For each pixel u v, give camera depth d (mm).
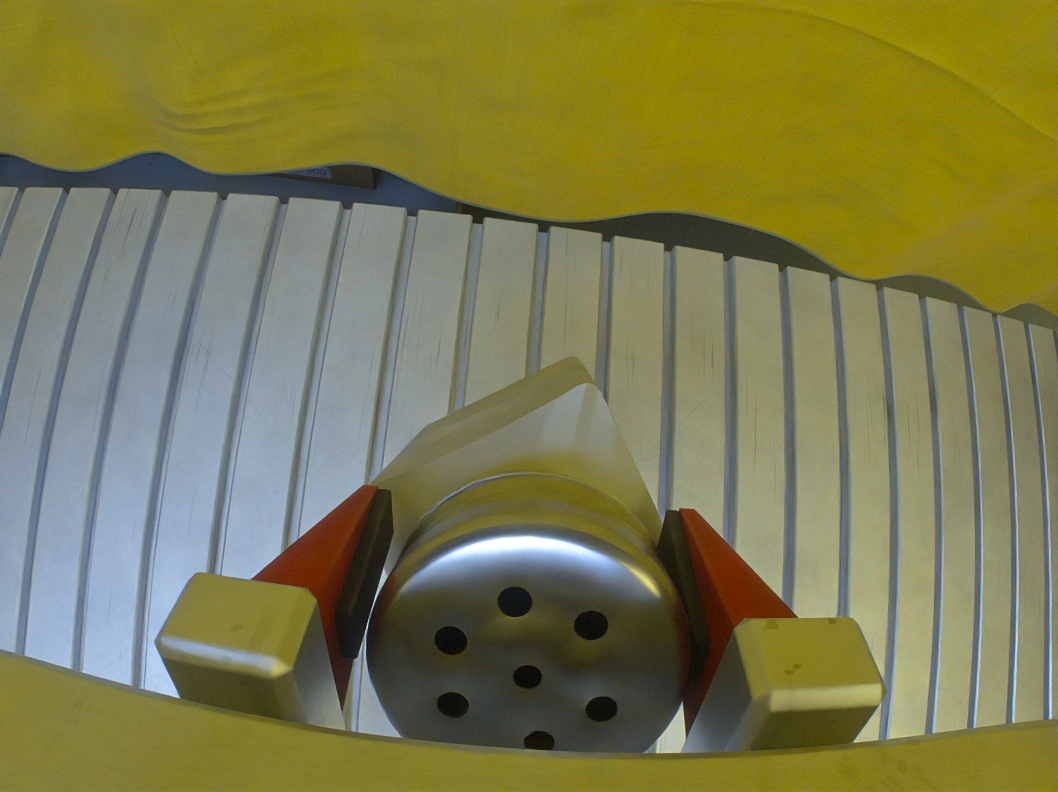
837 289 494
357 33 322
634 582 69
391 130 406
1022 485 477
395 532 100
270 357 415
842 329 484
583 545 69
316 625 62
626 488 96
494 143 385
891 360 484
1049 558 466
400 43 321
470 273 462
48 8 281
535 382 138
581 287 458
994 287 484
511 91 335
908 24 264
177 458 390
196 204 433
